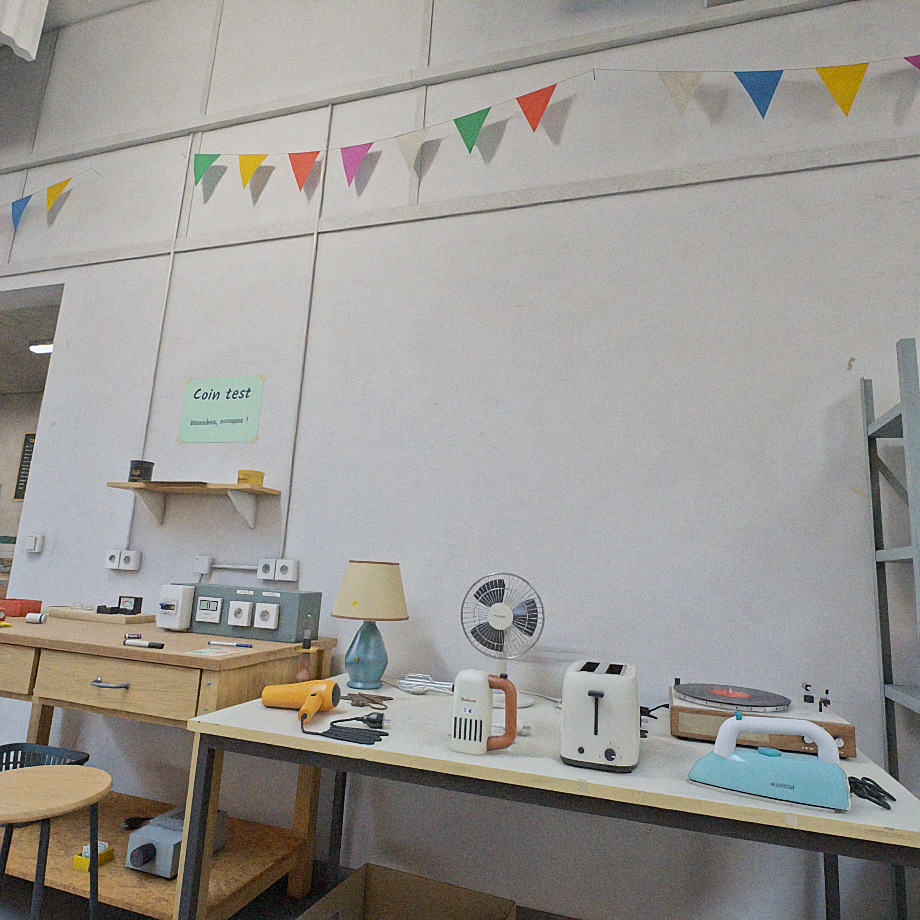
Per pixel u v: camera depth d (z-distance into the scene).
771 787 1.137
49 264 3.198
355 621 2.305
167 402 2.789
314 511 2.449
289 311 2.679
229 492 2.387
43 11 2.911
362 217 2.640
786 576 1.900
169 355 2.840
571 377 2.234
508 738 1.336
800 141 2.147
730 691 1.663
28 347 5.149
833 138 2.114
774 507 1.948
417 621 2.232
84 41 3.504
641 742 1.506
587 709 1.292
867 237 2.018
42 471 2.945
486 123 2.558
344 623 2.317
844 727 1.439
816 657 1.834
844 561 1.860
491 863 1.997
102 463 2.838
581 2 2.533
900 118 2.059
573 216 2.355
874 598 1.790
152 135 3.111
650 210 2.266
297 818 2.116
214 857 1.929
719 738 1.209
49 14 3.511
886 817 1.083
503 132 2.524
